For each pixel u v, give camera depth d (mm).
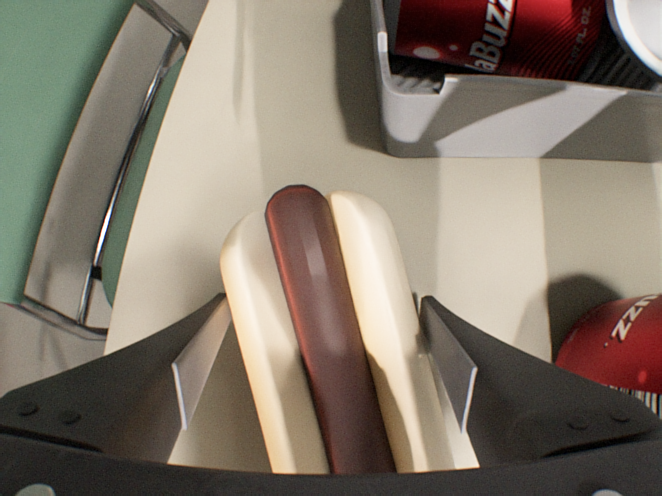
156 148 199
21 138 351
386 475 54
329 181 190
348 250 143
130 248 190
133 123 1030
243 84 202
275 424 134
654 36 108
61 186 1012
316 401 140
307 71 201
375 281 137
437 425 134
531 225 181
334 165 191
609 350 125
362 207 137
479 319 175
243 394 175
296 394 139
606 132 147
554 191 183
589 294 173
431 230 183
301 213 138
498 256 179
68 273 965
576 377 87
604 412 71
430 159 189
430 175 188
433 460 126
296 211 137
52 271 969
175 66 548
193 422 173
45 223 995
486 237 181
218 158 195
